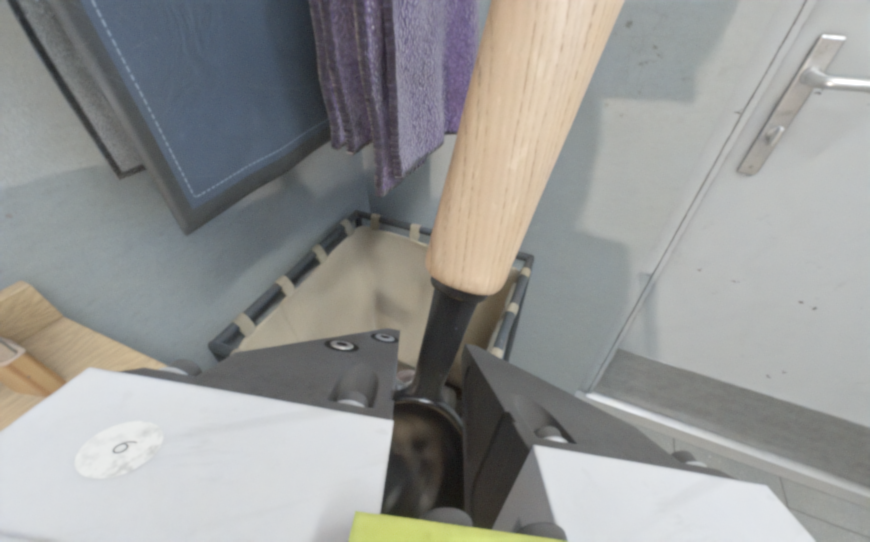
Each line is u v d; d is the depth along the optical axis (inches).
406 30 13.98
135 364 13.64
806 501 41.48
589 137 26.27
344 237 36.23
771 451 44.79
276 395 2.17
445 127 21.09
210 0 12.02
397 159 15.42
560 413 2.97
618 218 29.25
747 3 19.09
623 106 24.21
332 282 33.38
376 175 16.14
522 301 33.20
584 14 2.88
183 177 12.87
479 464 3.08
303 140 17.95
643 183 26.80
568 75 3.05
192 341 22.92
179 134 12.34
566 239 32.34
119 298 18.23
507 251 3.62
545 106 3.10
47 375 12.41
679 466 2.47
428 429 5.21
